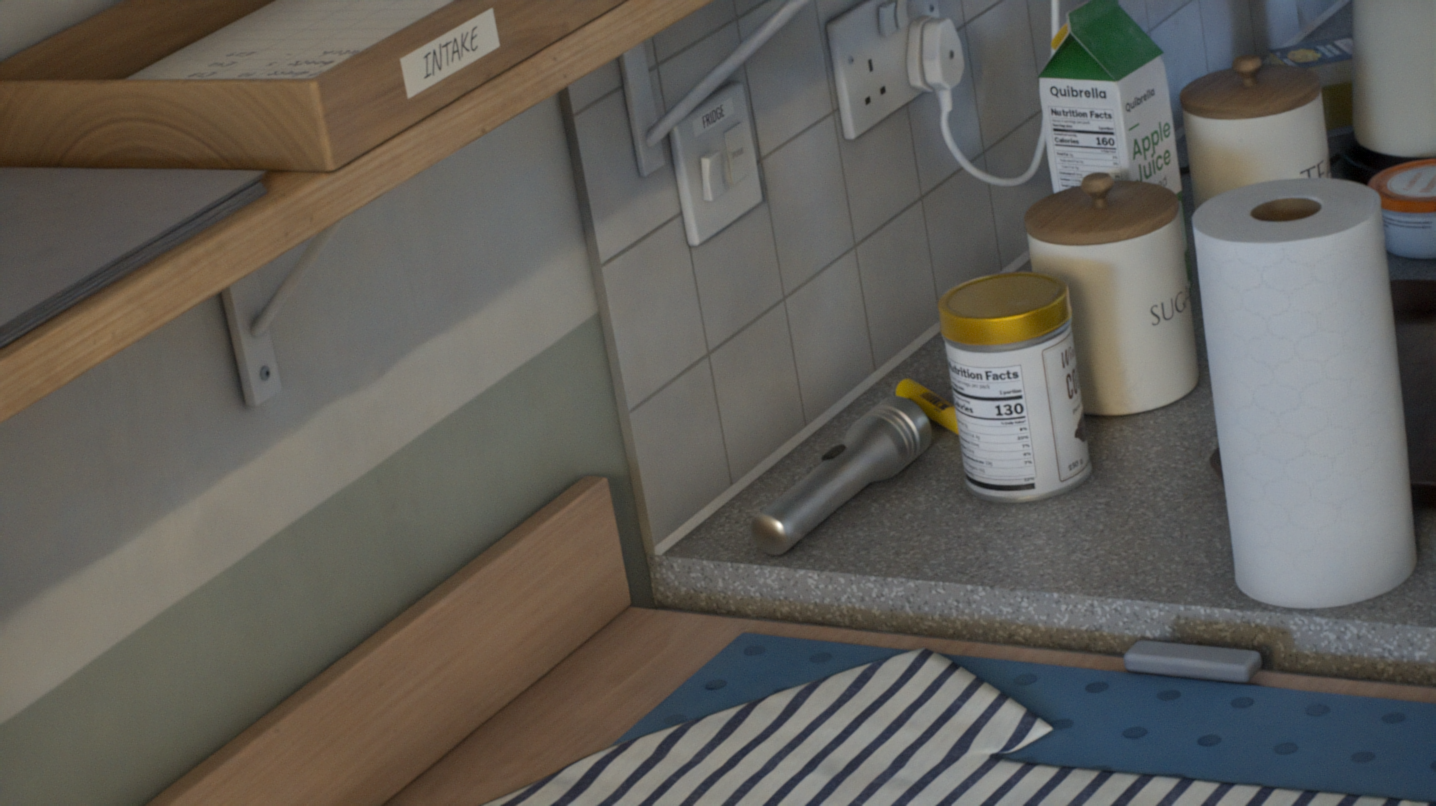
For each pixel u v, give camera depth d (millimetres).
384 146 1684
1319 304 2007
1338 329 2014
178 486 1932
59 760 1863
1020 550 2228
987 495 2308
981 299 2288
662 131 2260
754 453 2412
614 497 2289
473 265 2146
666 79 2294
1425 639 2033
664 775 2026
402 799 2073
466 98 1736
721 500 2377
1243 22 3044
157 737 1929
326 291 2030
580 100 2215
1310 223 2015
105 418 1879
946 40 2533
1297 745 1936
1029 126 2719
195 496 1944
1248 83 2591
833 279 2486
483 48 1743
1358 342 2022
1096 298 2372
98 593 1882
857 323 2517
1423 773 1880
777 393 2432
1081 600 2153
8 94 1735
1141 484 2291
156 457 1915
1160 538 2209
